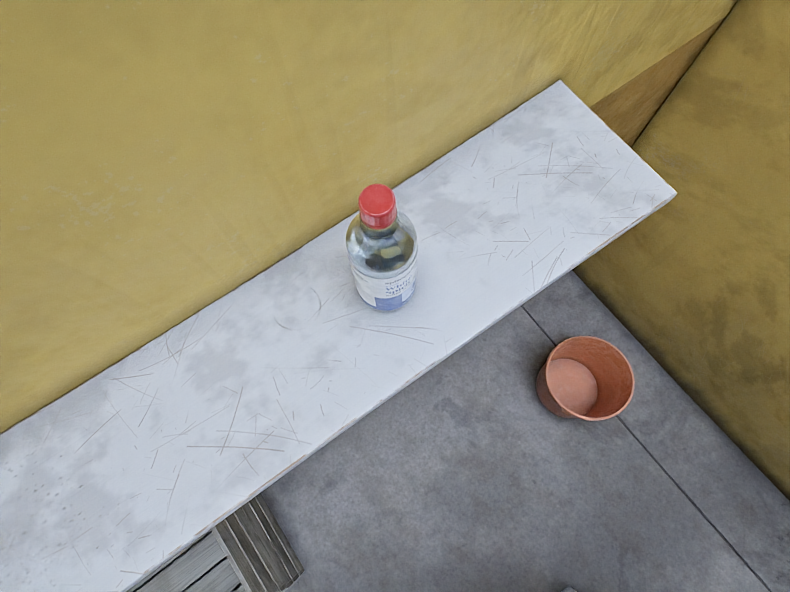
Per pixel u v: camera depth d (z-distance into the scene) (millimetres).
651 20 827
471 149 761
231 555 1285
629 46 856
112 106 381
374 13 459
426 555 1762
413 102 604
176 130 431
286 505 1820
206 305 699
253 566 1364
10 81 330
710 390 1766
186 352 681
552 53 715
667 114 1248
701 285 1494
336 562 1763
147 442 648
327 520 1802
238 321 692
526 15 604
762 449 1732
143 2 337
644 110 1203
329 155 587
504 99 737
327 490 1830
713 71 1097
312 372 668
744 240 1280
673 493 1803
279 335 684
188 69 393
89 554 614
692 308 1585
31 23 312
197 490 630
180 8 354
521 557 1754
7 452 650
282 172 560
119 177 436
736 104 1097
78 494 633
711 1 915
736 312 1446
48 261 468
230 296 703
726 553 1748
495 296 693
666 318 1723
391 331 682
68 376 642
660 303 1701
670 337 1769
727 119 1132
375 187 471
